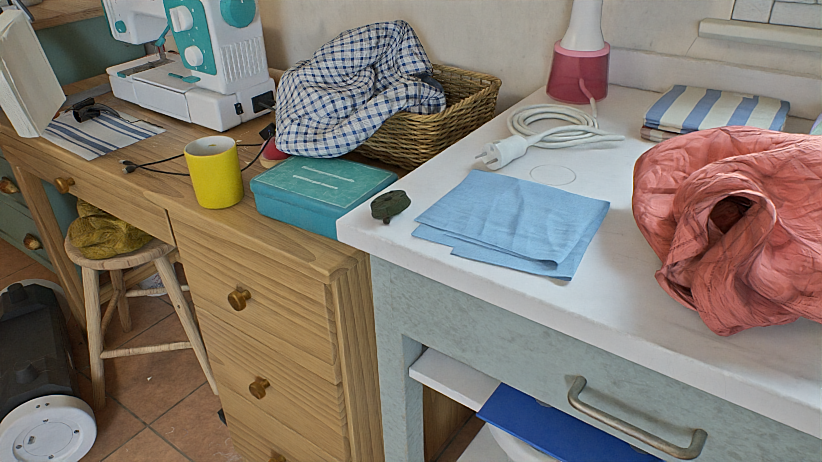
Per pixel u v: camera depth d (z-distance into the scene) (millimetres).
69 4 1725
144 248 1424
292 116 967
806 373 465
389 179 912
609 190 718
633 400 558
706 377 480
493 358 648
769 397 455
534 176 754
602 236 635
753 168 528
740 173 530
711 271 495
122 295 1739
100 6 1694
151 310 1933
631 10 980
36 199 1497
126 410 1587
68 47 1669
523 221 655
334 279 831
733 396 473
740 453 514
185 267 1089
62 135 1241
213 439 1500
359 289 911
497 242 622
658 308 535
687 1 926
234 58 1177
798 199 507
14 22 973
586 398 592
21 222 1954
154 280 2044
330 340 904
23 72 1000
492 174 742
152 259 1425
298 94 982
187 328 1535
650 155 635
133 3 1228
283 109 1004
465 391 754
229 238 931
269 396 1122
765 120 810
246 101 1235
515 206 684
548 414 710
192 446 1484
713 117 824
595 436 682
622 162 780
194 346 1558
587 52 915
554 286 566
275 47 1525
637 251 610
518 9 1094
